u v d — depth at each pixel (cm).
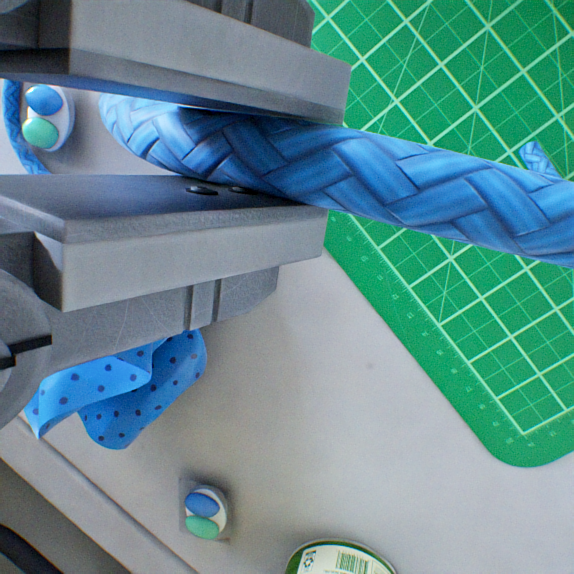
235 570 33.8
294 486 30.5
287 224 5.3
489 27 21.0
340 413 28.3
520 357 24.7
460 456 27.2
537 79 21.1
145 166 27.1
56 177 5.1
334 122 5.5
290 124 5.3
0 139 28.9
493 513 27.7
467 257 24.0
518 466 26.3
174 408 31.1
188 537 34.0
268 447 30.2
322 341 27.4
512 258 23.5
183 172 6.3
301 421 29.1
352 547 30.1
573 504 26.4
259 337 28.2
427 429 27.3
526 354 24.6
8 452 36.4
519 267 23.5
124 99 7.2
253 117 5.6
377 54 22.5
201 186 5.5
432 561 29.6
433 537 29.1
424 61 22.1
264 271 5.9
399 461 28.2
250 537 32.6
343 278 26.1
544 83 21.1
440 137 22.8
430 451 27.6
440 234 5.2
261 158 5.3
